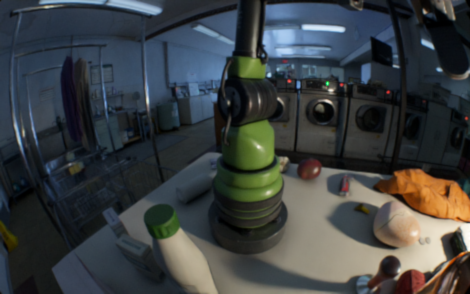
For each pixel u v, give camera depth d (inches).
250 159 9.73
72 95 27.34
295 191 18.20
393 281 5.05
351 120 70.29
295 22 129.86
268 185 10.36
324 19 109.23
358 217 12.53
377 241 9.17
